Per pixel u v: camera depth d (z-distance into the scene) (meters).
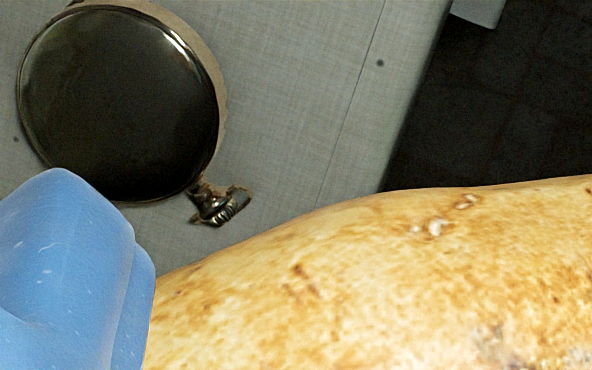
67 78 0.301
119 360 0.091
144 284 0.101
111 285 0.096
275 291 0.107
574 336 0.104
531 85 1.268
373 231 0.111
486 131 1.302
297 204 0.317
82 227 0.098
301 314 0.104
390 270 0.106
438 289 0.104
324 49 0.297
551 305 0.105
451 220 0.112
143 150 0.304
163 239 0.331
